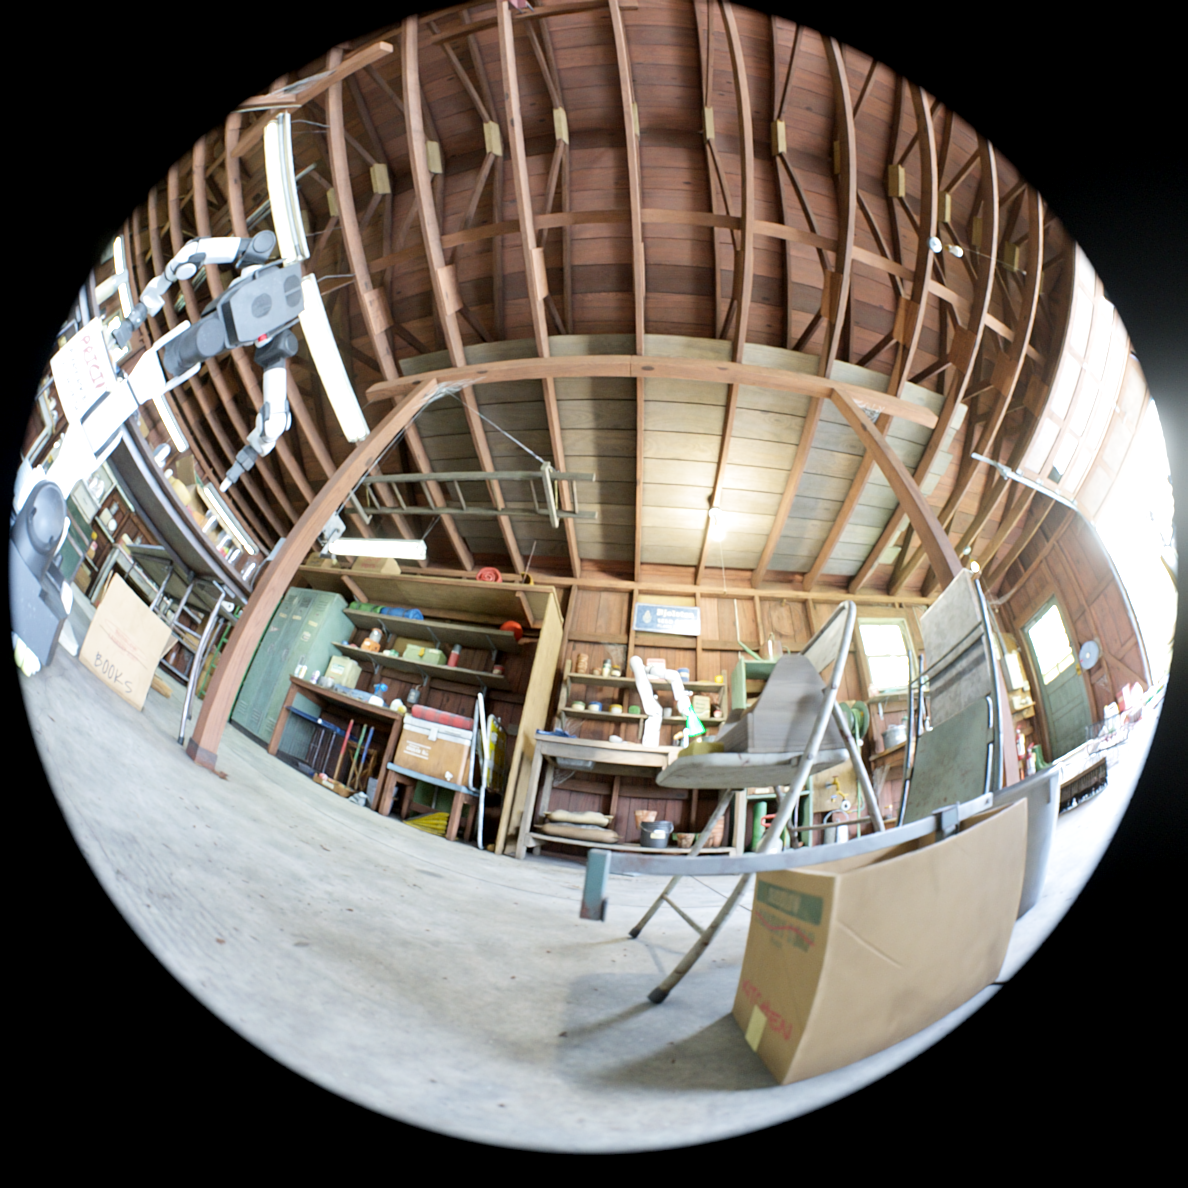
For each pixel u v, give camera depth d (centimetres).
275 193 63.0
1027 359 113.9
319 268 239.6
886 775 225.5
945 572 93.3
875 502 265.5
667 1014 22.4
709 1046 13.1
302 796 123.7
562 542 366.5
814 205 167.5
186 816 26.9
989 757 42.4
